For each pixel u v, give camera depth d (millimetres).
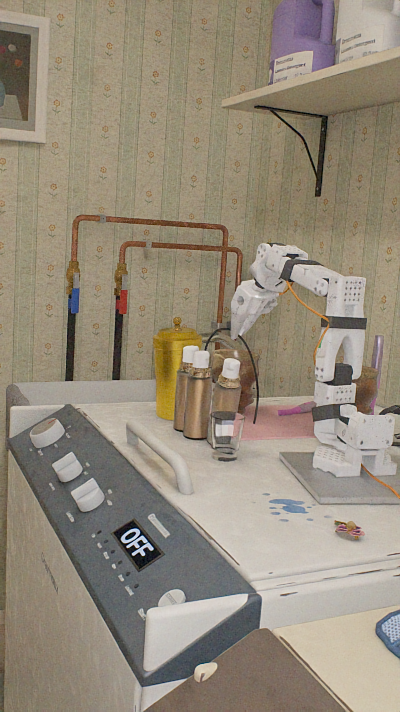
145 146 1926
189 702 531
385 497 857
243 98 1619
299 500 852
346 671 521
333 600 656
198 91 1956
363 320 978
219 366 1198
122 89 1873
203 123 1978
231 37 1965
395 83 1323
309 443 1091
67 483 960
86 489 873
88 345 1965
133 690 612
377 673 521
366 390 1121
